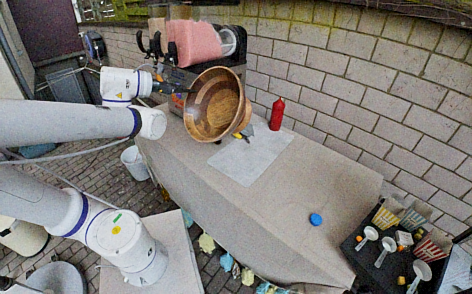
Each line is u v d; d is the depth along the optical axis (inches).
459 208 29.28
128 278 22.53
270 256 30.99
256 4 41.93
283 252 27.15
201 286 38.78
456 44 20.96
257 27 45.06
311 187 33.74
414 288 15.70
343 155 45.39
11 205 12.03
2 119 8.07
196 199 42.88
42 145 76.26
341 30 32.82
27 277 35.87
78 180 67.43
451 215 31.00
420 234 22.16
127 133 19.41
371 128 37.60
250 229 30.96
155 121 21.66
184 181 42.62
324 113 44.25
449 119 26.03
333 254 23.79
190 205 49.11
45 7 146.88
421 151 31.71
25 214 13.43
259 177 35.44
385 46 28.86
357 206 30.25
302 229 27.07
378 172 40.42
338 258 23.28
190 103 30.91
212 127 30.40
